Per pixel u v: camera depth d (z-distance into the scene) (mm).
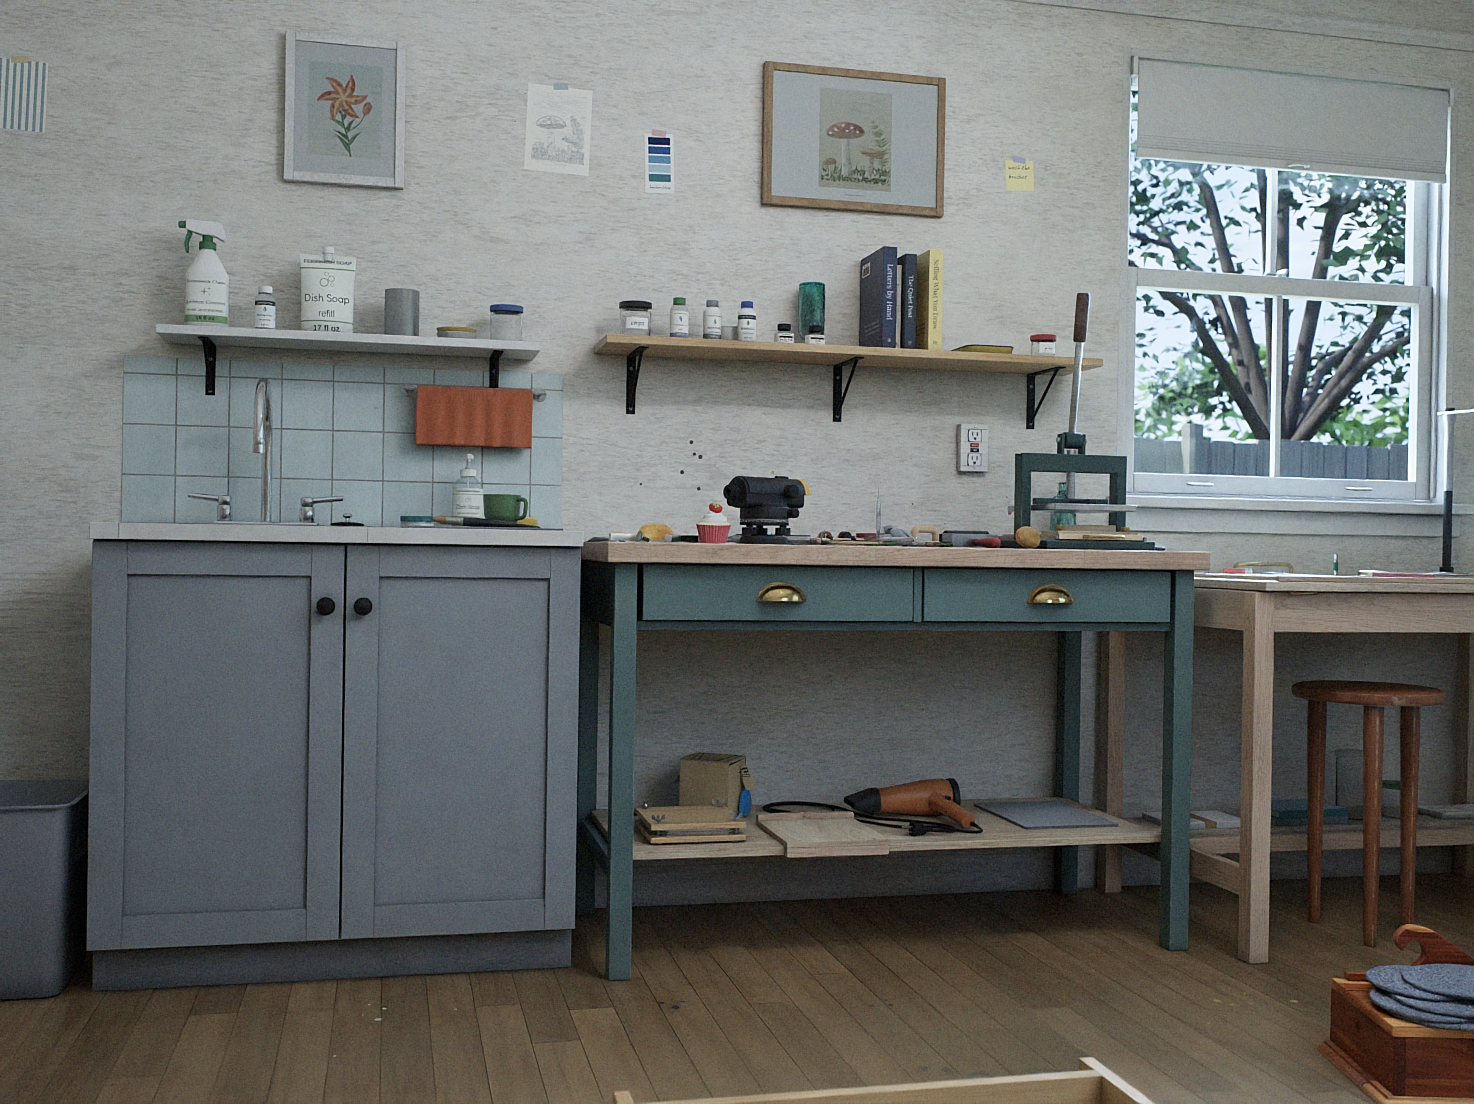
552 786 2837
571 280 3378
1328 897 3618
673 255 3433
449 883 2800
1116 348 3700
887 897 3545
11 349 3103
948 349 3595
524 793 2832
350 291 3177
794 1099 1644
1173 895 3105
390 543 2782
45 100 3114
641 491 3420
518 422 3293
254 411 2927
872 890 3550
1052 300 3658
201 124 3188
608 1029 2545
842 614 2929
